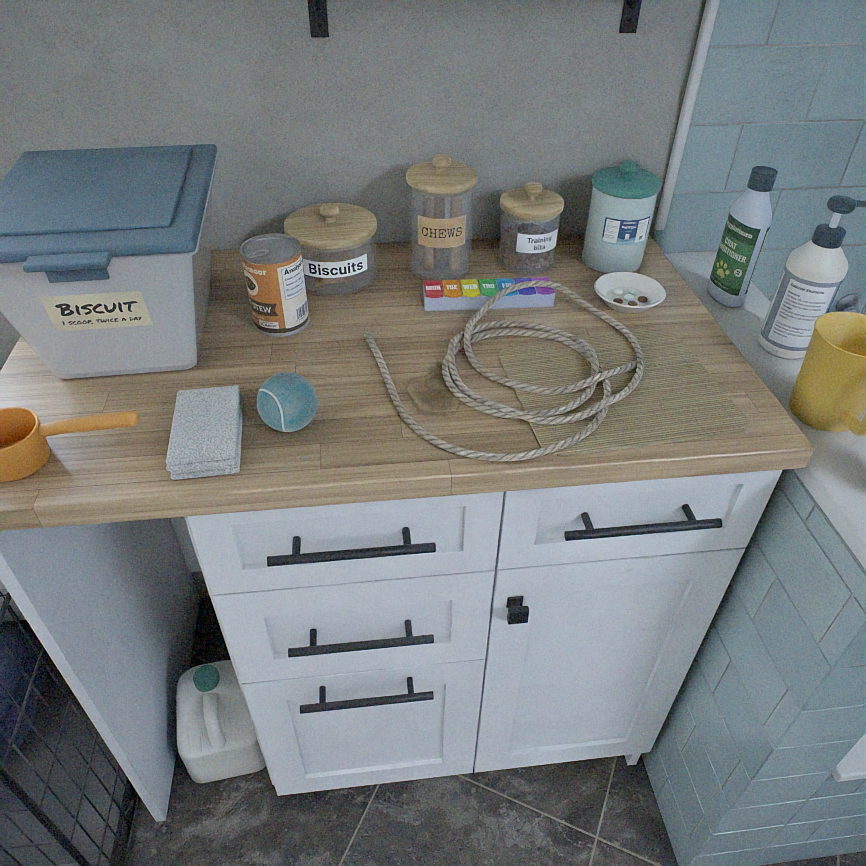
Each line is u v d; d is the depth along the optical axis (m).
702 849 1.168
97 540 1.081
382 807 1.337
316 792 1.356
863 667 0.802
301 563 0.797
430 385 0.855
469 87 1.004
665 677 1.136
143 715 1.232
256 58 0.947
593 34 0.977
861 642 0.763
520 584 0.922
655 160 1.107
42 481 0.724
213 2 0.900
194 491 0.716
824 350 0.805
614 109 1.048
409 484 0.739
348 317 0.968
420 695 1.016
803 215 1.191
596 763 1.404
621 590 0.973
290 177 1.057
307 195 1.078
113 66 0.933
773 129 1.087
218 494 0.716
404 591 0.902
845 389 0.811
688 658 1.104
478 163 1.077
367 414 0.812
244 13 0.912
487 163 1.079
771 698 0.924
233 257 1.095
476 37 0.962
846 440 0.848
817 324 0.828
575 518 0.859
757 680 0.955
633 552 0.905
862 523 0.748
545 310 0.988
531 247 1.031
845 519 0.755
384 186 1.083
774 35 0.997
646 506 0.860
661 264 1.095
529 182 1.020
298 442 0.774
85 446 0.765
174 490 0.717
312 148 1.033
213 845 1.284
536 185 1.011
